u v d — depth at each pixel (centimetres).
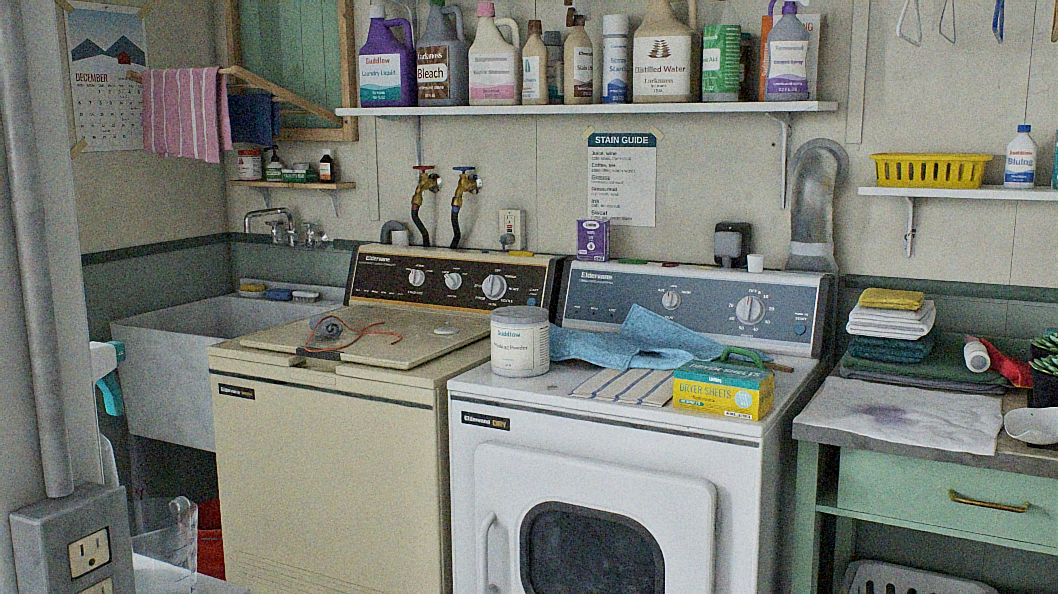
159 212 300.2
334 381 215.3
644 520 181.2
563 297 247.3
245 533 239.2
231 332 317.4
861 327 202.8
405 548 214.3
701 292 230.7
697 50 227.4
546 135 262.5
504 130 268.5
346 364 215.0
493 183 273.4
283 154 309.5
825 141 226.7
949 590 221.0
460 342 227.1
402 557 215.2
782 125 227.7
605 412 184.3
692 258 248.5
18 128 60.5
